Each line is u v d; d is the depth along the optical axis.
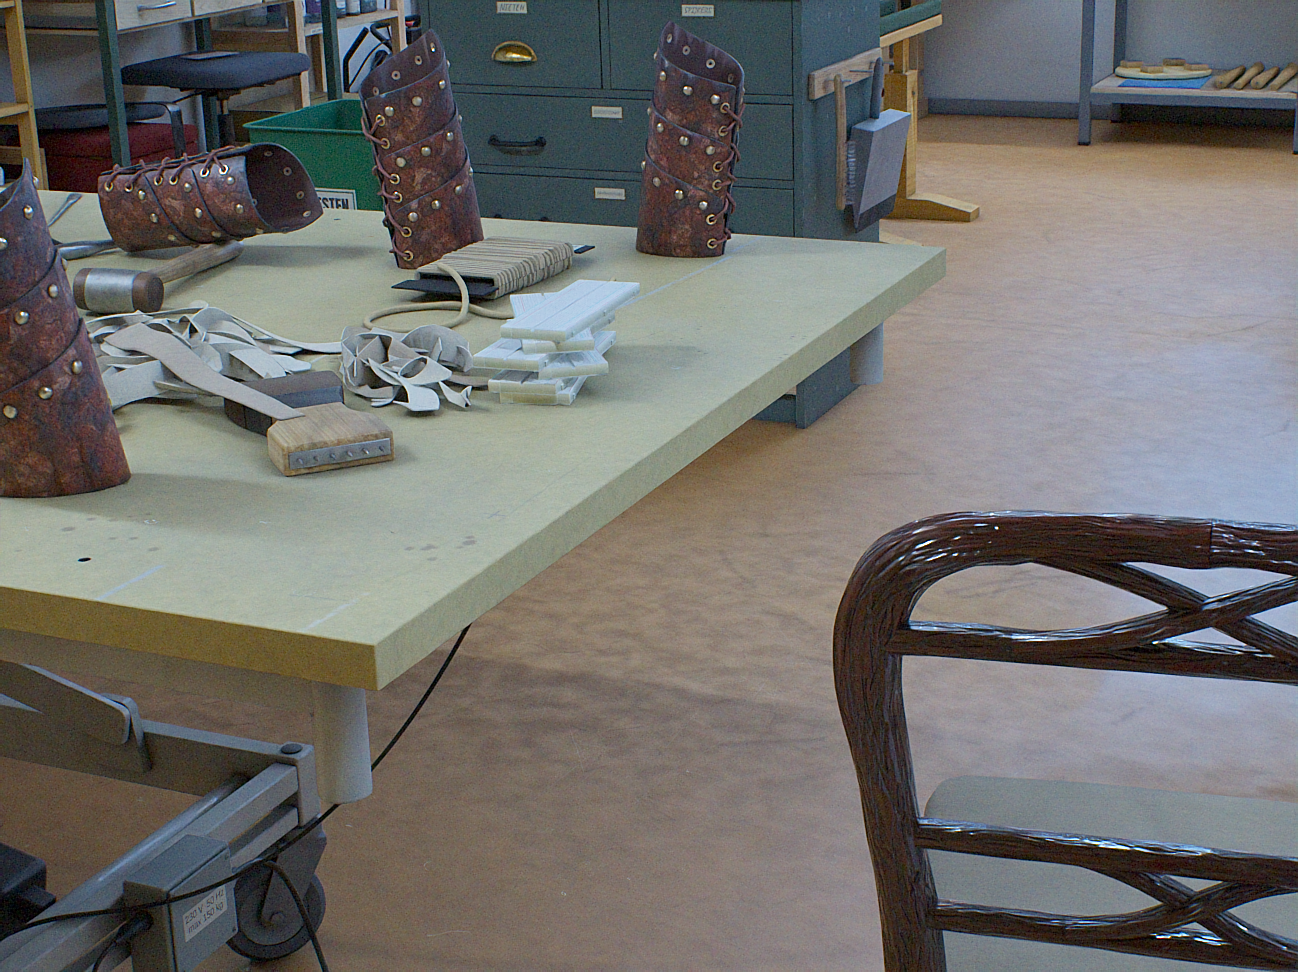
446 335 1.763
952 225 6.170
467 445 1.573
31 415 1.458
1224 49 7.614
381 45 8.119
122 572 1.342
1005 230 6.082
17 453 1.471
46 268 1.444
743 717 3.026
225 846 2.161
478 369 1.773
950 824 1.298
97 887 2.183
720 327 1.881
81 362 1.470
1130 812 1.679
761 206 4.219
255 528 1.413
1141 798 1.707
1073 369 4.686
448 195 2.112
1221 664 1.171
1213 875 1.238
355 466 1.533
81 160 6.067
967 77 8.034
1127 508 3.813
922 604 3.410
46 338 1.446
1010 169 6.978
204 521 1.429
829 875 2.589
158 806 2.819
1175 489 3.904
